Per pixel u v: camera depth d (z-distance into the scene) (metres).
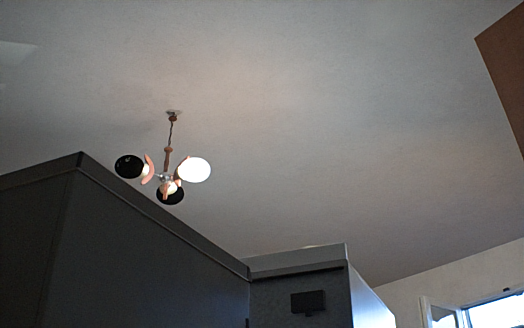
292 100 3.641
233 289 0.951
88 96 3.594
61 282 0.613
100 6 2.971
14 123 3.819
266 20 3.074
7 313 0.599
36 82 3.472
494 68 2.237
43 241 0.647
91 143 4.021
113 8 2.985
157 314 0.746
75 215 0.673
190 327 0.803
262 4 2.978
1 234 0.690
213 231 5.151
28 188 0.724
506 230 5.201
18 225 0.686
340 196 4.639
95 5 2.963
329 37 3.180
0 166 4.268
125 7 2.982
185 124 3.845
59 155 4.145
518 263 5.233
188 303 0.820
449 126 3.862
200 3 2.969
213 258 0.926
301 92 3.576
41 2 2.931
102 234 0.705
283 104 3.674
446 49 3.245
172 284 0.802
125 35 3.156
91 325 0.630
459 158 4.188
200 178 3.244
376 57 3.311
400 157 4.176
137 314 0.710
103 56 3.294
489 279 5.375
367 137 3.970
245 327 0.942
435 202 4.735
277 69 3.402
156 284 0.769
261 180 4.432
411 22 3.074
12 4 2.933
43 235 0.654
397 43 3.213
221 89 3.551
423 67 3.377
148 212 0.809
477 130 3.899
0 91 3.536
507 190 4.584
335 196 4.638
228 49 3.260
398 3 2.961
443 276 5.776
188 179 3.250
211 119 3.801
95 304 0.649
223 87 3.536
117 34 3.148
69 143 4.020
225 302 0.914
